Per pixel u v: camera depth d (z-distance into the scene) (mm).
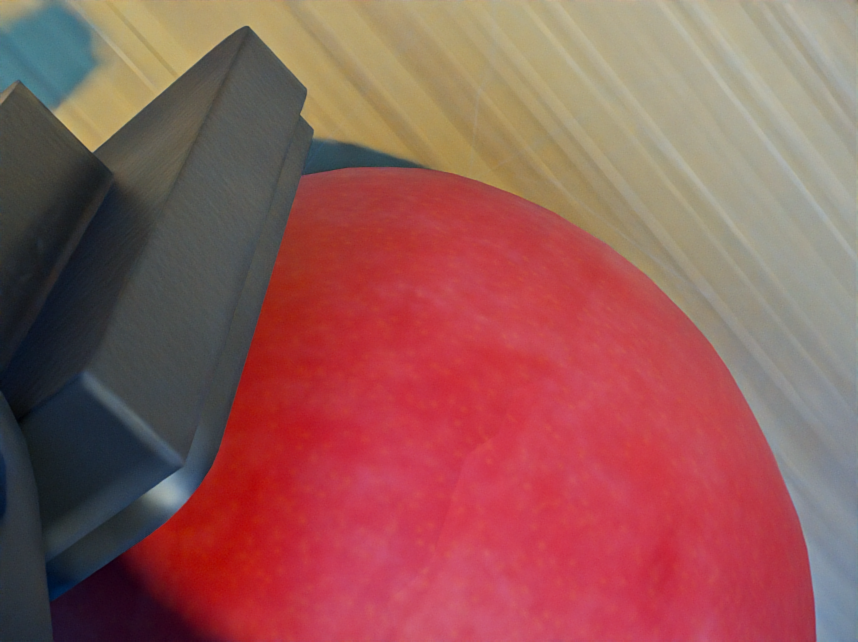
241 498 77
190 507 78
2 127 69
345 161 126
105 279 57
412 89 121
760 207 121
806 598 94
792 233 121
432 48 119
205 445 54
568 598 77
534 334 86
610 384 86
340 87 122
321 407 79
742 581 85
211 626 75
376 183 101
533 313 88
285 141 74
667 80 116
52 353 54
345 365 81
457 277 88
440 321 85
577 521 79
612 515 80
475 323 85
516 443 80
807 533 138
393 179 102
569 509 79
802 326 126
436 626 74
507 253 93
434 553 75
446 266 89
